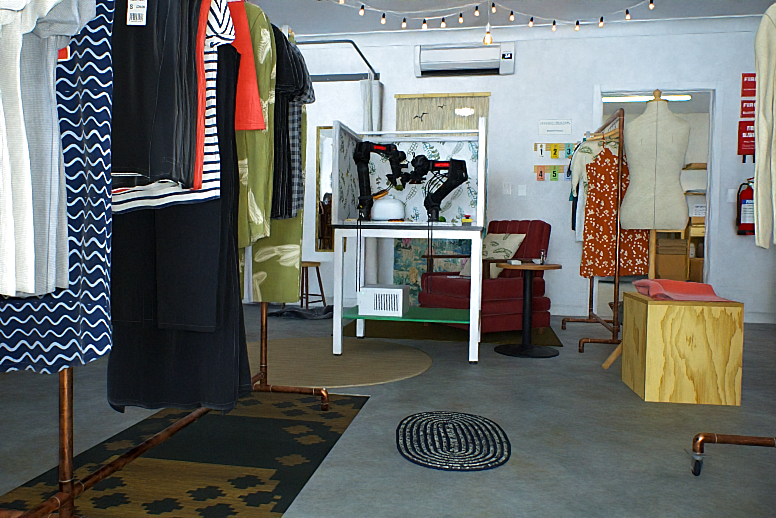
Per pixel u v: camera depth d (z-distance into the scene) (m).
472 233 3.343
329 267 5.872
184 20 1.379
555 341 4.098
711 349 2.630
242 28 1.777
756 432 2.267
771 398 2.751
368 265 5.439
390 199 3.671
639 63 5.306
